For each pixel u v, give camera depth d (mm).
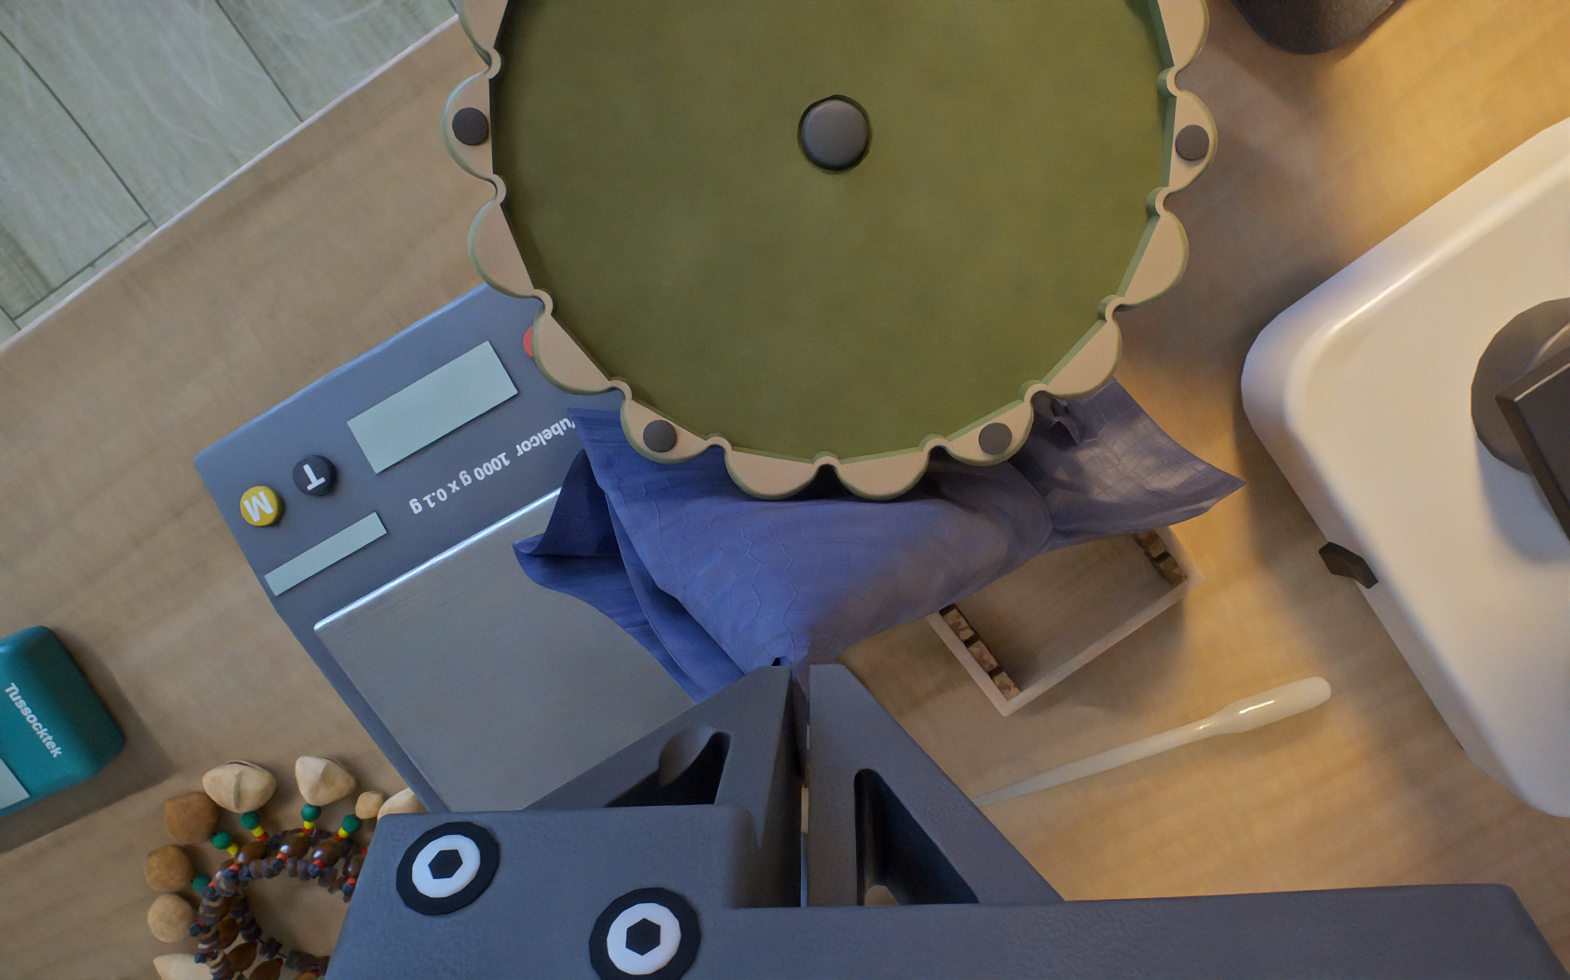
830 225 217
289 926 429
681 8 205
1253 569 404
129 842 415
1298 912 73
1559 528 357
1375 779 432
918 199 216
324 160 350
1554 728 378
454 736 369
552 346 216
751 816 86
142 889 421
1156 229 215
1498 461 349
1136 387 383
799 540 177
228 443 357
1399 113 360
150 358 365
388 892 82
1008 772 423
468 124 203
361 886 83
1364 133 362
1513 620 365
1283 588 407
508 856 84
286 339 365
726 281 219
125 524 380
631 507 232
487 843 84
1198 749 424
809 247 218
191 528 382
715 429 227
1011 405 227
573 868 82
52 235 1059
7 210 1051
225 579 388
